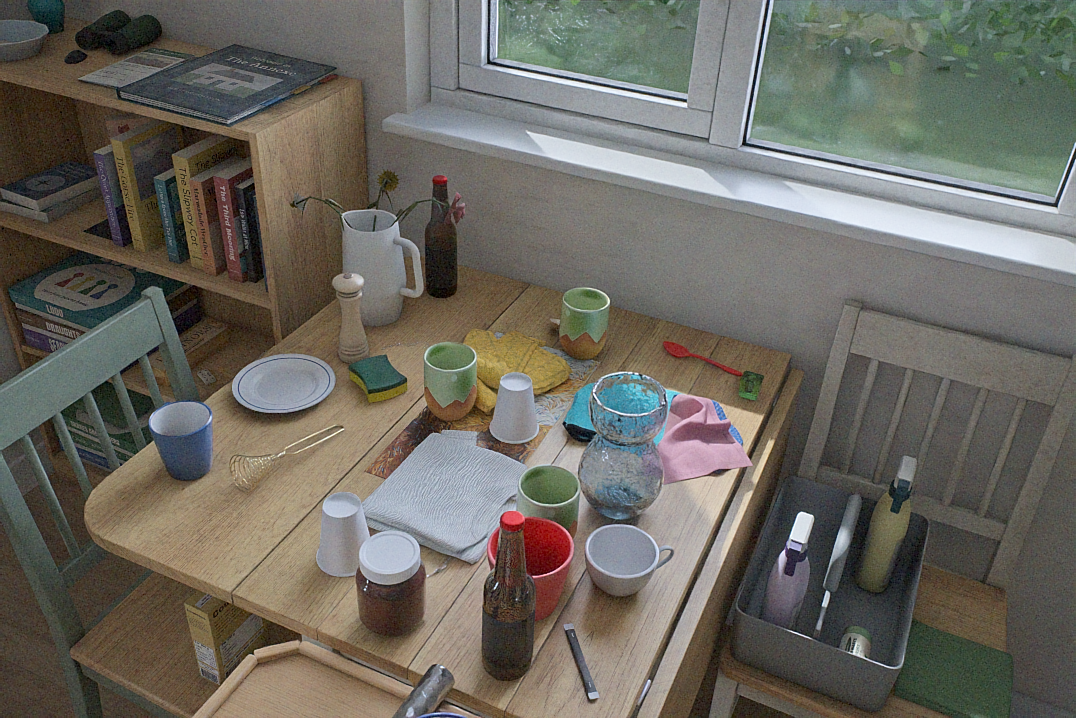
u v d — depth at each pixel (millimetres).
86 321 2129
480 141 1815
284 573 1297
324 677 1168
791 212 1624
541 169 1843
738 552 1554
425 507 1390
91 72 1861
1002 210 1612
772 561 1753
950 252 1545
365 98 1933
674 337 1808
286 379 1639
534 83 1869
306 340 1751
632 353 1759
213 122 1681
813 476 1796
